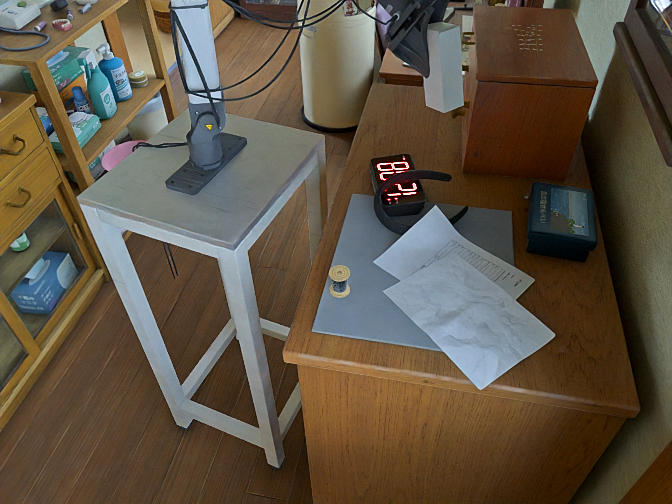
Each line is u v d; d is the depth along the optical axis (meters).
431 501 1.019
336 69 2.578
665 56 0.514
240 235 0.934
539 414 0.756
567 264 0.875
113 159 2.340
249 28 3.814
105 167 2.248
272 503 1.456
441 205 0.982
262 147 1.131
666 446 0.642
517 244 0.911
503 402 0.754
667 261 0.737
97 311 1.951
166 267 2.108
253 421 1.631
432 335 0.767
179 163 1.093
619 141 0.994
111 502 1.463
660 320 0.735
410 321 0.790
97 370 1.769
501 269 0.863
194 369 1.605
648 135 0.860
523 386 0.714
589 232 0.857
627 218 0.905
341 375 0.787
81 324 1.909
